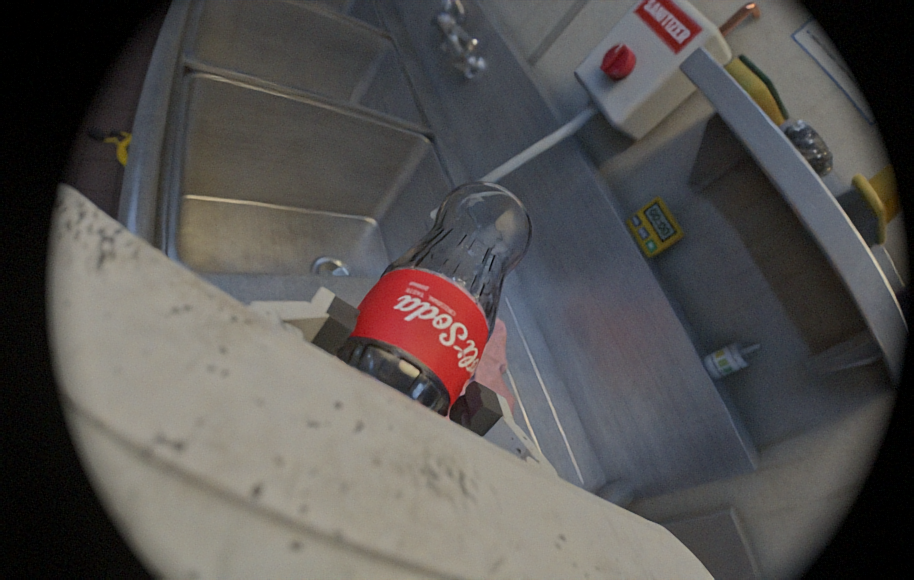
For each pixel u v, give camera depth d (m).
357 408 0.067
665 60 0.509
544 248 0.731
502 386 0.571
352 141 0.810
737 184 0.526
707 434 0.509
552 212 0.717
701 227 0.567
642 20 0.531
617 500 0.554
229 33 0.855
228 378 0.052
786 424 0.473
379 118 0.797
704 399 0.514
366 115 0.779
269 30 0.892
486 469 0.078
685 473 0.529
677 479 0.537
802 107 0.454
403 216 0.962
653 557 0.092
